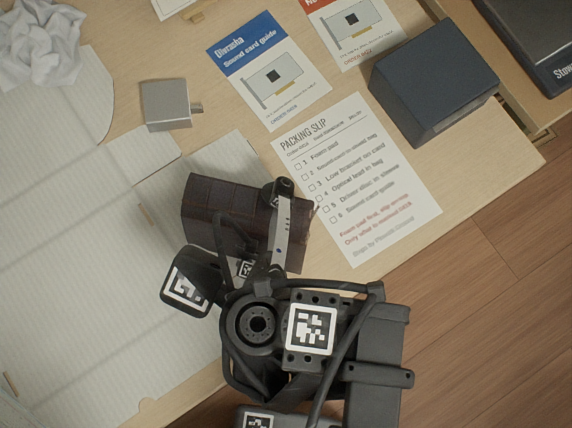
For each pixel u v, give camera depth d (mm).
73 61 911
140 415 811
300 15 942
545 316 1603
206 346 828
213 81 917
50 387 814
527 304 1609
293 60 921
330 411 1545
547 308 1607
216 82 916
